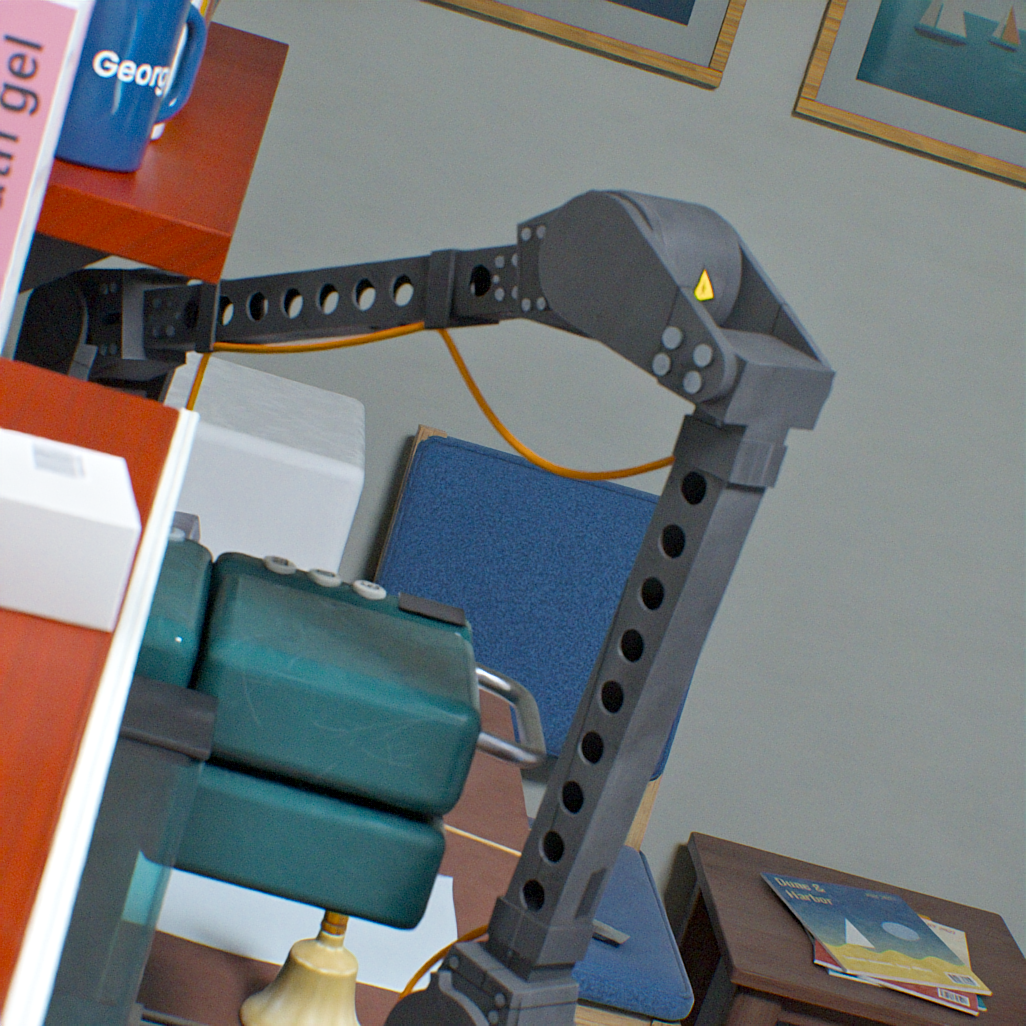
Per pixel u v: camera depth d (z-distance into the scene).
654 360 1.244
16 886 0.555
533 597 3.445
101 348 1.527
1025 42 3.388
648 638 1.279
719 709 3.606
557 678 3.468
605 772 1.294
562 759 1.313
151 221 1.256
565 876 1.309
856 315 3.480
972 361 3.503
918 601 3.582
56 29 0.835
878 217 3.450
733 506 1.264
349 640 1.433
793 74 3.398
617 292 1.264
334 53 3.364
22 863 0.567
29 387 0.954
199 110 1.651
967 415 3.521
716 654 3.587
